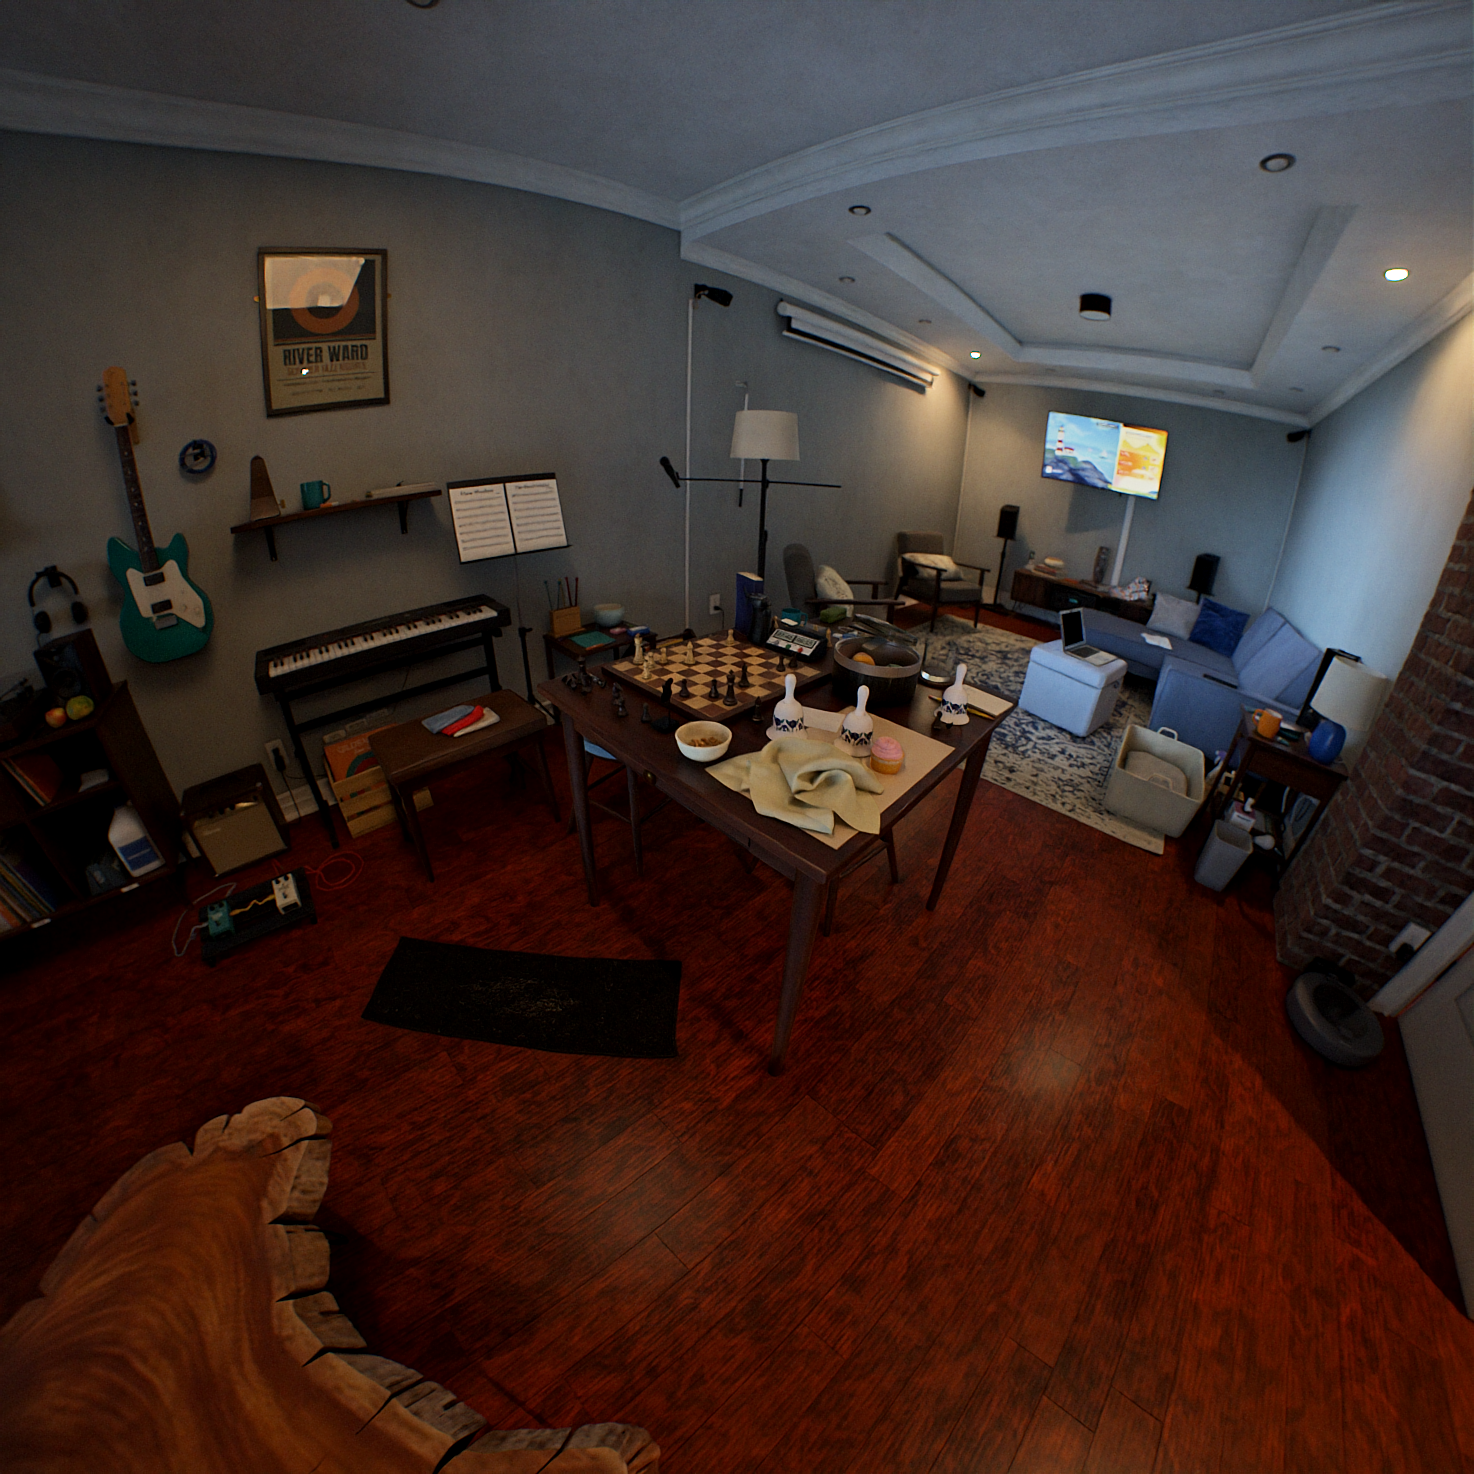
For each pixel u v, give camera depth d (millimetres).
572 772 1312
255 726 1599
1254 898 1419
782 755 924
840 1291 632
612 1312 592
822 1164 875
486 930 1427
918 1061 1090
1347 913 963
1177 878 1576
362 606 1785
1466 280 648
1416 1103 623
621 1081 1049
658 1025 1191
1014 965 1330
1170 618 3217
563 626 2362
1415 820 790
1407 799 805
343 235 1161
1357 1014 831
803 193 1543
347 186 1078
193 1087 777
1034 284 2309
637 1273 663
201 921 1172
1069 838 1838
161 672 1279
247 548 1393
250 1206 413
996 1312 555
